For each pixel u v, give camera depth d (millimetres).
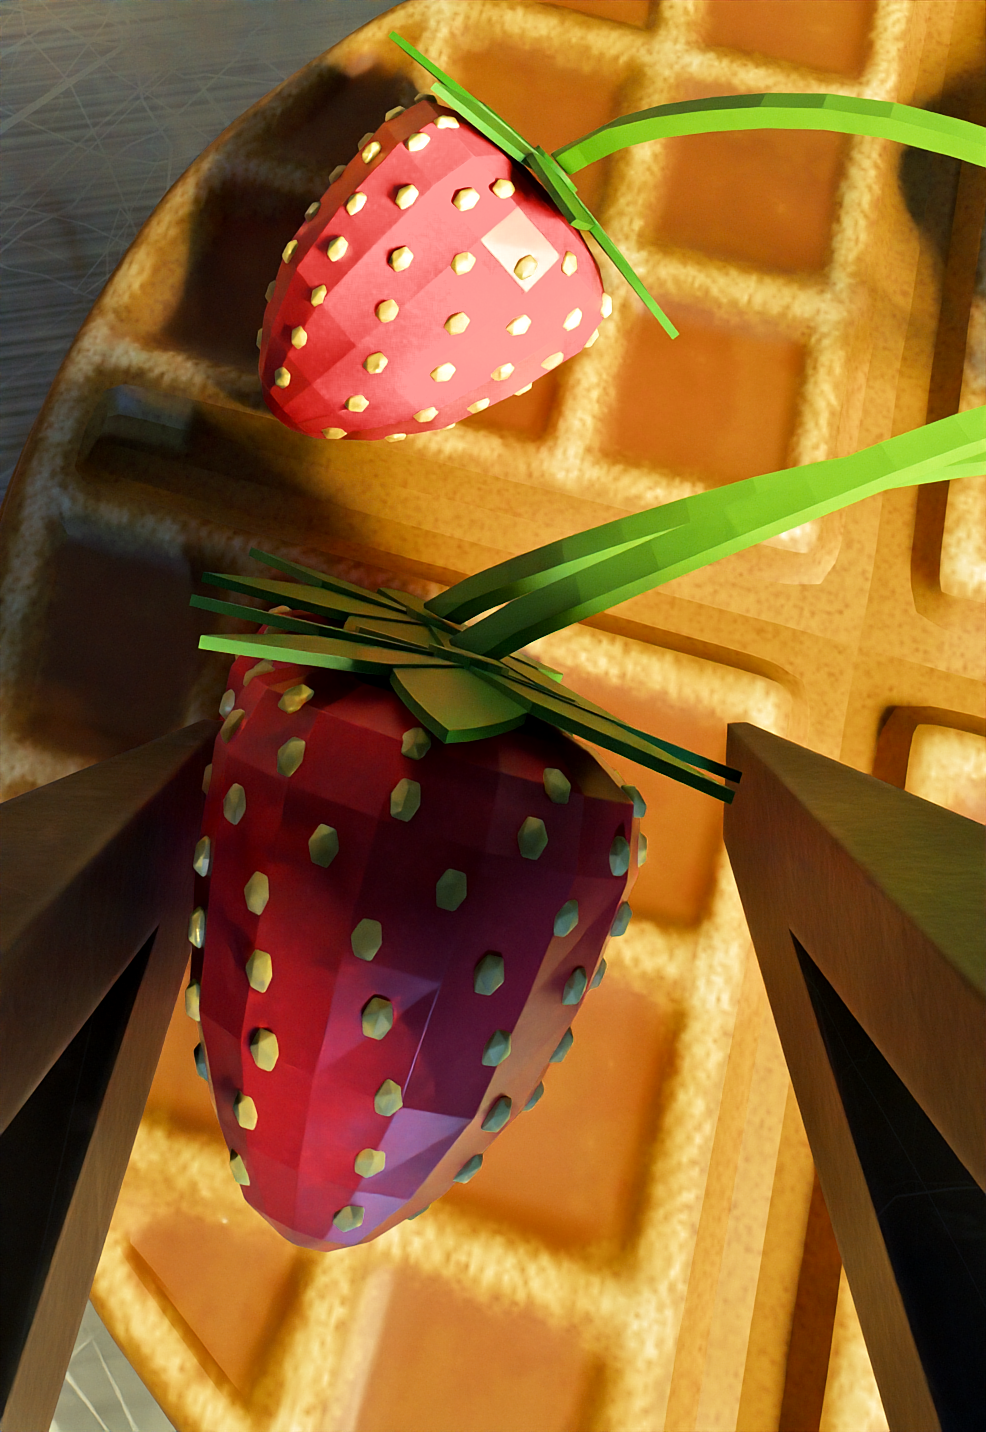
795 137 198
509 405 183
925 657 172
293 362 166
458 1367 141
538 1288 143
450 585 173
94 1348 201
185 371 183
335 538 178
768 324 186
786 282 187
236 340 187
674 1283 143
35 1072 94
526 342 163
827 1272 145
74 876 99
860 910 102
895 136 149
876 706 169
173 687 169
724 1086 151
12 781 163
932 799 161
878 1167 103
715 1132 149
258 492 181
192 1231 146
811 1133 113
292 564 161
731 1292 146
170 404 183
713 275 188
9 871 100
